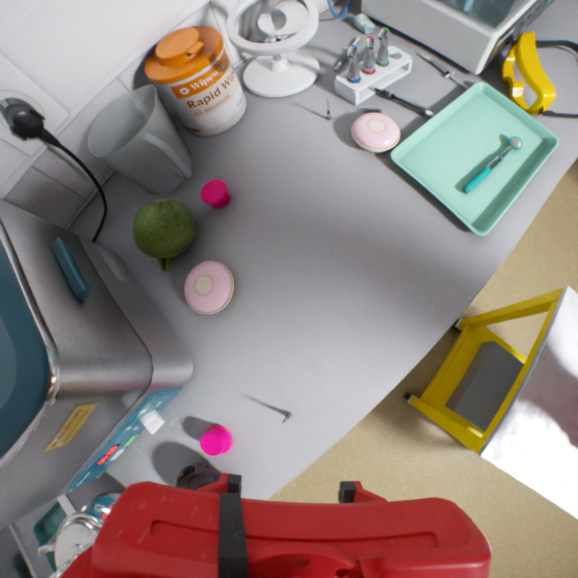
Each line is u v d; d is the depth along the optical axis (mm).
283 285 432
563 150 404
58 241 274
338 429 395
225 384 423
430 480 1167
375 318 410
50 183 412
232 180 468
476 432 977
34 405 163
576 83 418
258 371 420
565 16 440
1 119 271
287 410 407
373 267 420
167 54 322
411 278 411
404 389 1246
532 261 1238
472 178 417
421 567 95
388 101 456
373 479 1203
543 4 395
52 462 243
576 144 402
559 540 1028
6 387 160
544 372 481
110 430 313
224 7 392
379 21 478
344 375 405
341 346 411
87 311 265
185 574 92
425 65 461
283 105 480
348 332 412
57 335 198
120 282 391
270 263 439
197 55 332
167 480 413
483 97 435
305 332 419
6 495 217
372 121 418
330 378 407
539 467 453
